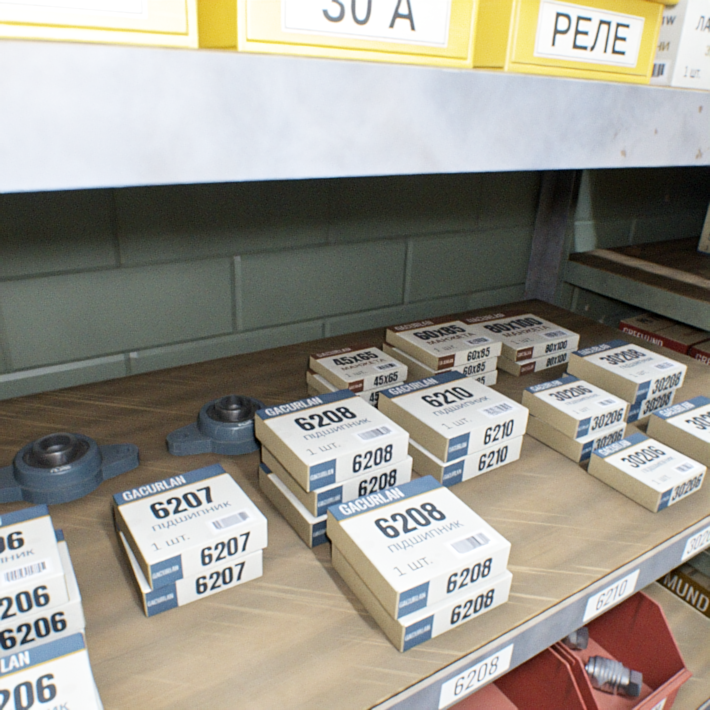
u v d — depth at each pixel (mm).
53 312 644
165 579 378
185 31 178
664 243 1154
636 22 277
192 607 395
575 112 249
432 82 207
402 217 843
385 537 395
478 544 392
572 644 792
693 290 870
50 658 304
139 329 701
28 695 284
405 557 378
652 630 739
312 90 186
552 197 969
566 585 427
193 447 556
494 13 246
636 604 752
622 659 786
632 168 1074
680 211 1206
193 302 725
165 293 702
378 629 386
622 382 635
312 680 350
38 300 632
